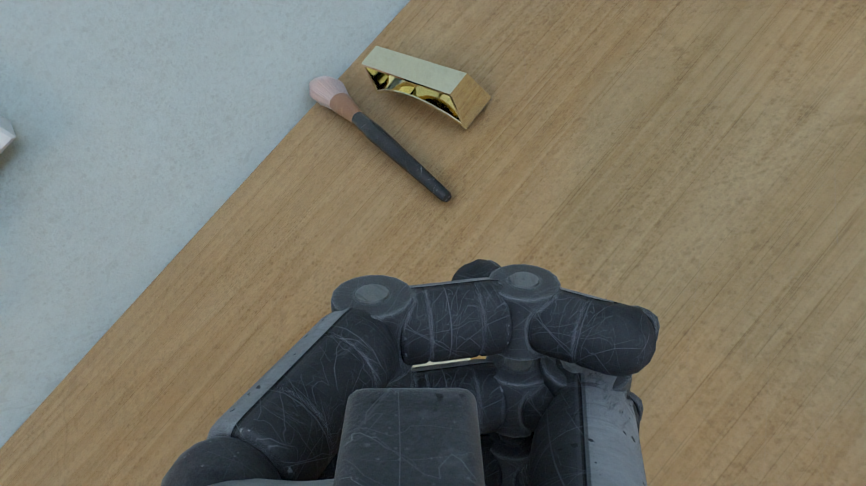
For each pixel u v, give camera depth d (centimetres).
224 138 47.4
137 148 44.0
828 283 24.0
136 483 36.9
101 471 39.0
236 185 49.6
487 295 13.6
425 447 6.2
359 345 12.0
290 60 47.8
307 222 41.6
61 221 43.1
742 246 26.4
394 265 35.7
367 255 37.2
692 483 22.8
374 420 6.5
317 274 38.5
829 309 23.6
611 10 37.7
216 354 39.3
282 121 49.6
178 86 43.8
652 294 27.3
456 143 38.4
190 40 43.0
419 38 46.3
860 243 24.2
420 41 46.0
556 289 13.8
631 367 13.0
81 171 42.5
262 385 10.9
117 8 39.6
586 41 37.4
